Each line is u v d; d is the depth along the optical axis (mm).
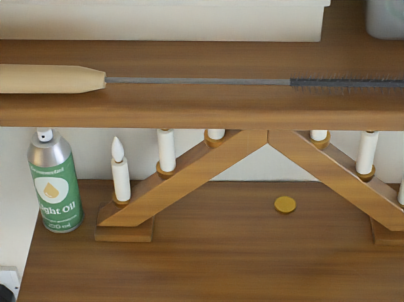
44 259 934
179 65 618
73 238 956
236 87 598
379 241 935
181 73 611
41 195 919
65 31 638
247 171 1012
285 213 978
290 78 584
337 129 588
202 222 972
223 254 936
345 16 663
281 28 629
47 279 913
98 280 911
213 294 895
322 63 618
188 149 987
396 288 898
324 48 632
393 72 609
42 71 581
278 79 585
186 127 591
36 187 916
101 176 1027
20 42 643
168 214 982
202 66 617
